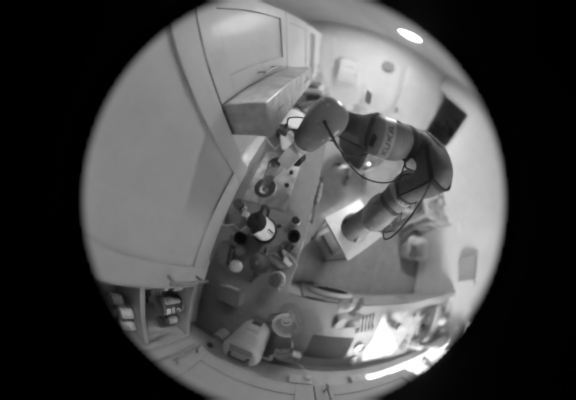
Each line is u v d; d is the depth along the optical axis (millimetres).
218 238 886
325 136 363
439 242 1109
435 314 419
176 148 200
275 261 810
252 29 167
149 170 147
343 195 2047
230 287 685
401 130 245
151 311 175
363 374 241
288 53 446
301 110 1418
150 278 141
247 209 996
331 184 2137
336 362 433
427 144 231
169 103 133
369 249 1663
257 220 725
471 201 577
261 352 350
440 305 445
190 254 300
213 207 389
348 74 1553
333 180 2170
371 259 1597
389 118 260
